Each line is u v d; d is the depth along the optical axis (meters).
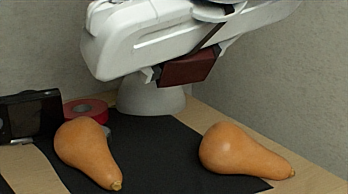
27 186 0.632
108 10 0.353
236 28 0.445
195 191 0.622
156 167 0.675
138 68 0.417
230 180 0.646
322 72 0.745
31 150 0.718
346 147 0.736
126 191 0.621
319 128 0.772
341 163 0.750
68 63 0.876
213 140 0.620
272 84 0.840
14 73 0.829
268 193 0.620
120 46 0.373
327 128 0.759
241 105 0.920
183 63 0.463
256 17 0.446
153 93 0.810
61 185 0.634
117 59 0.387
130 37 0.369
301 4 0.753
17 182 0.640
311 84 0.768
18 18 0.805
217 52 0.492
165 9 0.367
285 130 0.836
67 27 0.855
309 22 0.747
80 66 0.891
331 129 0.753
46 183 0.638
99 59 0.381
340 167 0.753
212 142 0.619
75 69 0.887
